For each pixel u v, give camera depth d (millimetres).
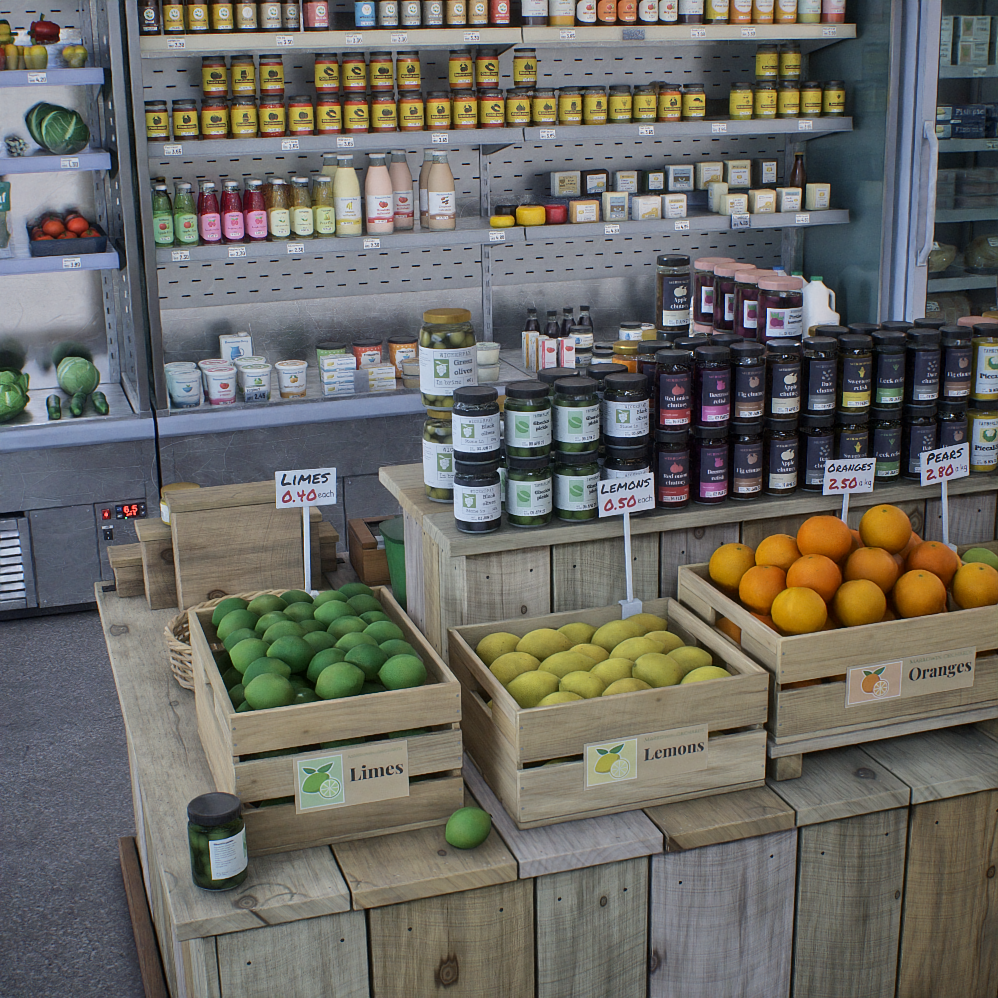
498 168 5247
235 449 4573
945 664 2157
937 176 5130
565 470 2297
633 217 5060
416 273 5256
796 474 2432
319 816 1968
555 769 2001
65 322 4932
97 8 4523
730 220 5114
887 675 2130
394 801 1996
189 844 1873
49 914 2984
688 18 4901
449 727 2021
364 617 2159
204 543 2727
